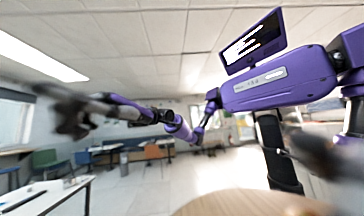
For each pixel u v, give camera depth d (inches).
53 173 87.04
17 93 69.91
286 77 18.06
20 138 72.51
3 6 31.95
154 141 107.20
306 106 115.10
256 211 7.13
